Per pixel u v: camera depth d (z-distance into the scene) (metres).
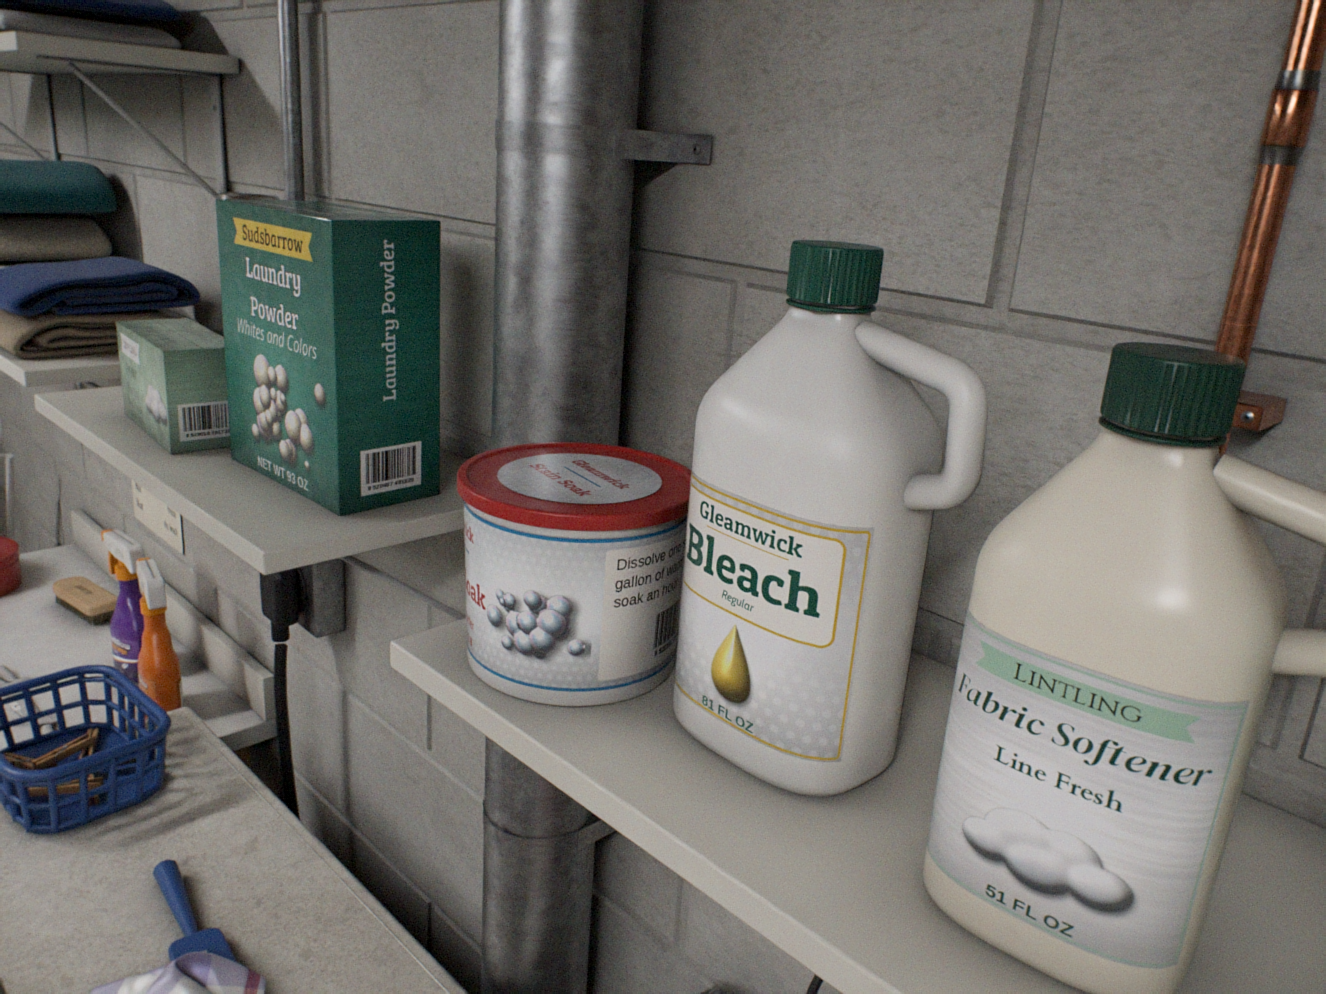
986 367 0.625
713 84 0.738
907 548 0.496
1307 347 0.504
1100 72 0.550
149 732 1.220
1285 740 0.545
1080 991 0.412
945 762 0.437
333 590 1.275
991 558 0.404
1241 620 0.354
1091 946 0.400
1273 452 0.522
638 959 0.983
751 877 0.464
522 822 0.883
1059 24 0.561
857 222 0.672
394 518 0.864
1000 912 0.422
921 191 0.636
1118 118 0.548
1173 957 0.396
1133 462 0.377
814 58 0.675
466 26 0.928
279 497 0.893
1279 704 0.540
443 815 1.211
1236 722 0.364
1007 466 0.627
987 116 0.598
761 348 0.510
